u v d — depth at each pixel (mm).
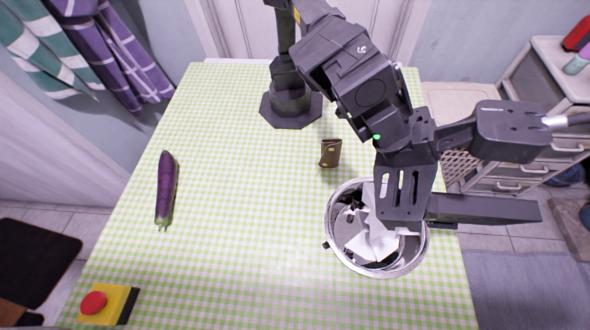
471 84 1105
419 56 1110
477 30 991
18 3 583
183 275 548
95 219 1423
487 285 1151
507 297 1123
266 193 645
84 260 1305
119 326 502
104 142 979
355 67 196
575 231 1231
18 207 1489
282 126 752
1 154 1008
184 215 623
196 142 746
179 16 1054
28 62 680
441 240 563
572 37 877
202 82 891
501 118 195
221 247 577
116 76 928
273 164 692
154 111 1257
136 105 1059
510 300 1116
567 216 1272
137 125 1147
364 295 511
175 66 1282
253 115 794
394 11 1034
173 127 782
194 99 845
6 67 667
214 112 809
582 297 1110
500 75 1154
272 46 1237
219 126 775
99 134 955
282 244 574
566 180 1400
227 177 676
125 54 970
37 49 640
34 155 988
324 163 654
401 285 518
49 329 463
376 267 538
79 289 542
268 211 618
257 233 590
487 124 194
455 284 515
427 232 497
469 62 1112
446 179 1341
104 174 1079
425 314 489
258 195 643
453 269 530
